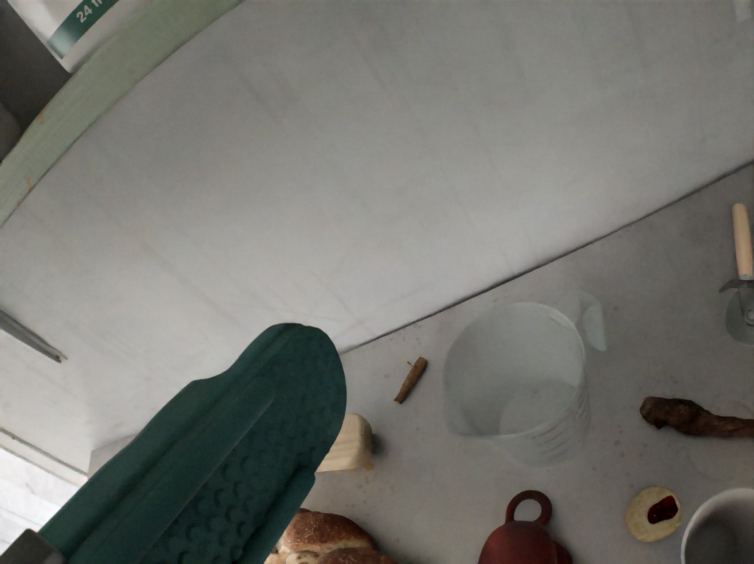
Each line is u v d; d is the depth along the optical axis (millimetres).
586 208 514
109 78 122
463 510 426
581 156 460
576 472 395
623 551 325
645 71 389
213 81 355
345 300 572
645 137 448
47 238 433
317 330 100
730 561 259
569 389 449
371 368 589
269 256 505
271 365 84
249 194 445
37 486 1872
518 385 473
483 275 573
